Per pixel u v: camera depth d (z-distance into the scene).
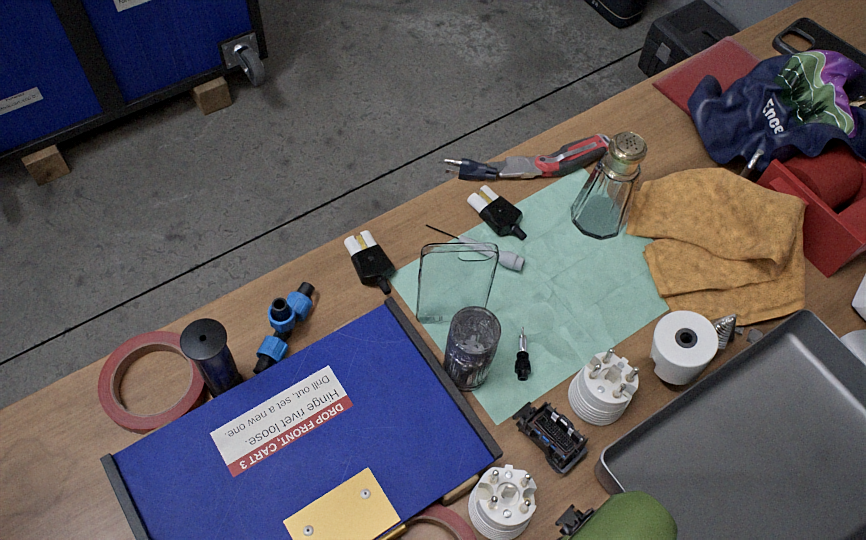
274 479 0.682
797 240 0.825
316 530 0.659
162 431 0.700
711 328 0.721
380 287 0.814
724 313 0.818
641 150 0.769
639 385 0.783
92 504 0.695
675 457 0.741
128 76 1.914
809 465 0.744
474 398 0.767
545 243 0.869
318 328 0.799
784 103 0.924
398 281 0.833
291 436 0.703
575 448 0.724
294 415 0.713
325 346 0.752
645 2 2.338
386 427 0.712
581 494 0.722
